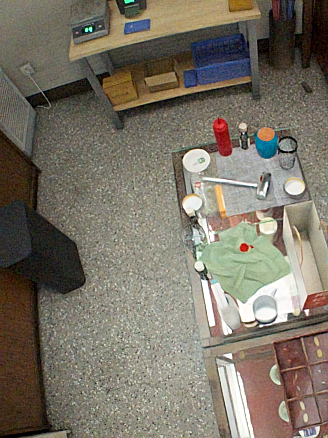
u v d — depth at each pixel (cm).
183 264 233.1
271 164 141.9
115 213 245.0
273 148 136.4
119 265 233.4
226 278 127.7
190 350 216.5
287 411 111.9
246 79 254.9
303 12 237.8
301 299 118.1
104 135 266.1
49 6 200.4
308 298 106.6
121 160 258.4
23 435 193.9
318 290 126.4
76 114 274.0
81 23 187.3
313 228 119.4
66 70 255.5
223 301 98.5
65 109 276.3
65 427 201.8
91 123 270.3
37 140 267.3
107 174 254.9
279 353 119.6
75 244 236.2
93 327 221.0
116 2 190.1
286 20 241.1
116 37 193.2
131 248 236.9
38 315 223.5
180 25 194.3
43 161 260.6
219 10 198.0
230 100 273.5
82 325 221.4
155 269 232.3
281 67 280.9
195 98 274.9
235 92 276.0
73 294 227.7
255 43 220.7
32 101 272.1
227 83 254.0
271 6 248.6
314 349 119.8
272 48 265.5
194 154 142.5
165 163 256.6
